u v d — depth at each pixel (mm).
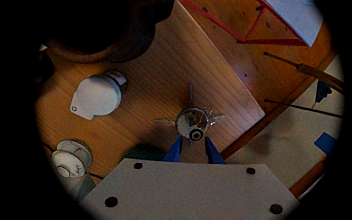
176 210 58
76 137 344
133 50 192
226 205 61
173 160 142
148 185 74
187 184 77
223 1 1097
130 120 352
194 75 336
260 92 1460
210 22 1143
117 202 58
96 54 133
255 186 74
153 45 299
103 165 389
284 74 1431
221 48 1234
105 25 258
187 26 296
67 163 285
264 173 87
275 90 1483
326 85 917
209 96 362
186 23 293
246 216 53
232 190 72
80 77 295
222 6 1110
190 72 332
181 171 90
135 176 82
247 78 1378
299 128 1210
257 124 1590
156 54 306
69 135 339
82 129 339
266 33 1246
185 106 362
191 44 310
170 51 308
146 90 331
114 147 372
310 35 542
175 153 159
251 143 1489
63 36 143
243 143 1547
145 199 63
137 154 341
